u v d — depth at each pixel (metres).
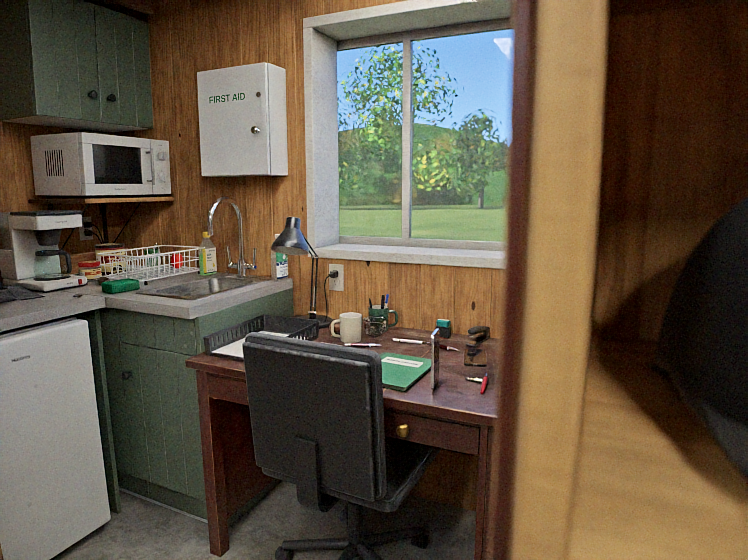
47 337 1.628
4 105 1.979
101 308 1.926
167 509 2.035
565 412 0.168
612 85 0.430
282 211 2.197
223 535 1.770
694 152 0.412
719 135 0.403
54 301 1.764
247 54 2.151
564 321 0.164
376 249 2.100
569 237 0.160
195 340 1.737
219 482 1.735
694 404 0.252
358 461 1.304
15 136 2.109
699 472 0.234
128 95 2.270
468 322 1.917
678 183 0.421
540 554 0.180
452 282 1.919
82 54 2.049
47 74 1.923
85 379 1.765
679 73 0.408
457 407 1.269
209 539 1.772
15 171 2.121
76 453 1.747
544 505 0.176
